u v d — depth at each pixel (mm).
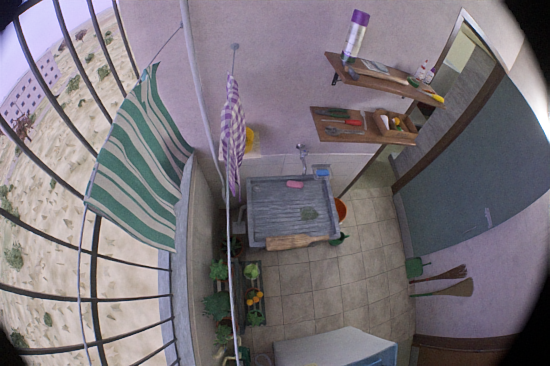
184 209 894
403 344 1202
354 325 1411
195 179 1105
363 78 523
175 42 516
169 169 420
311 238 1197
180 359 540
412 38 468
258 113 895
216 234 1680
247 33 533
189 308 725
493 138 614
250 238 1215
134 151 279
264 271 1693
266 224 1304
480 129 742
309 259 1758
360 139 786
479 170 801
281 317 1481
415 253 1565
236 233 1851
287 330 1416
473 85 772
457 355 443
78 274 124
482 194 767
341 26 497
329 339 1170
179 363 527
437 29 375
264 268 1707
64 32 131
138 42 469
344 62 528
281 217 1327
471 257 845
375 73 521
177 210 889
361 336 1034
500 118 500
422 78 644
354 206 2034
